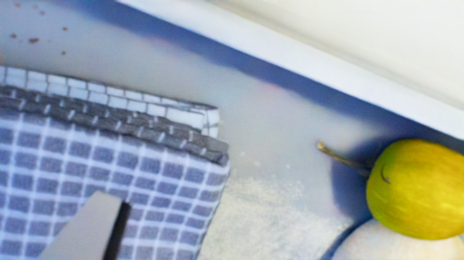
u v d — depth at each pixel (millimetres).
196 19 227
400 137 359
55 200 242
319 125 341
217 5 241
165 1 222
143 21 295
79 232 66
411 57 341
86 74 296
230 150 331
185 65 308
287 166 344
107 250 66
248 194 343
